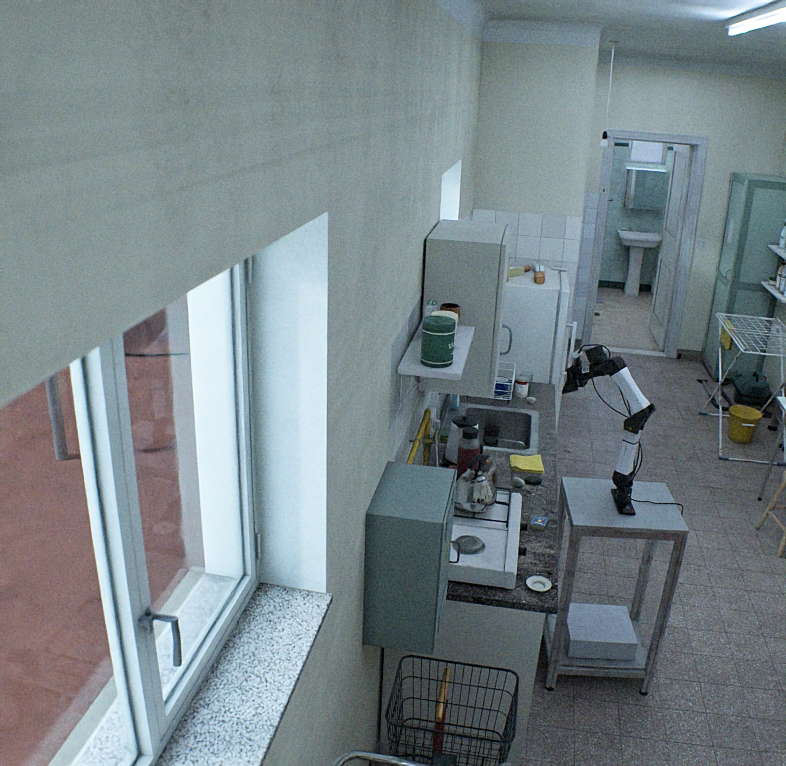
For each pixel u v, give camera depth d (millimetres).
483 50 4550
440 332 2364
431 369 2394
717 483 5215
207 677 1484
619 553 4399
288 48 1128
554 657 3282
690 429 6059
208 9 844
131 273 748
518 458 3570
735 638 3682
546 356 4494
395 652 2768
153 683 1251
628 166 9718
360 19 1539
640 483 3366
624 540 4530
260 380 1606
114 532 1101
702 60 6693
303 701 1645
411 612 2261
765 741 3041
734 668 3476
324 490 1667
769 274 6643
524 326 4459
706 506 4918
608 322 8784
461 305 2839
